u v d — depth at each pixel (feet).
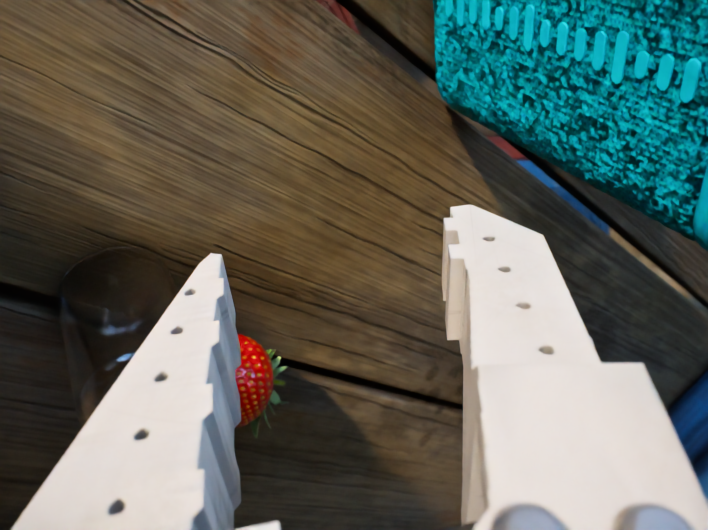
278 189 0.728
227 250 0.738
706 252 1.327
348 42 0.671
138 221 0.664
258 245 0.756
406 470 1.204
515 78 0.600
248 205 0.720
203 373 0.264
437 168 0.830
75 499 0.212
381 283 0.895
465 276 0.317
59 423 0.753
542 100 0.576
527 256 0.321
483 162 0.865
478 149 0.847
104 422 0.243
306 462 1.035
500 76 0.619
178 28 0.581
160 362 0.273
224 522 0.256
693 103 0.434
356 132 0.738
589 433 0.181
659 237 1.200
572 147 0.562
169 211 0.676
